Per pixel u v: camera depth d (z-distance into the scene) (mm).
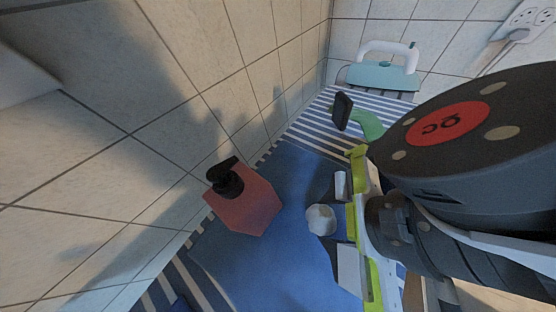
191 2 238
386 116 433
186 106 298
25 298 224
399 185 63
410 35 501
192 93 297
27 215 193
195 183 397
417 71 557
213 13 269
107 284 317
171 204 364
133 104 232
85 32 173
